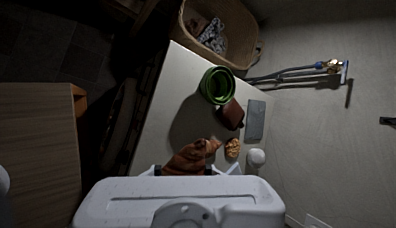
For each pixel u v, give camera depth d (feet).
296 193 2.060
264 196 0.515
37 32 2.930
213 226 0.442
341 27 2.189
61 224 1.338
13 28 2.763
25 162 1.198
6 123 1.133
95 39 3.419
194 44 2.435
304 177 2.040
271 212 0.427
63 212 1.341
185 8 2.976
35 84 1.203
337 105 1.977
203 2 2.871
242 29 3.247
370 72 1.818
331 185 1.811
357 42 1.996
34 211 1.241
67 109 1.315
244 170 2.080
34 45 2.918
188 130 1.575
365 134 1.709
